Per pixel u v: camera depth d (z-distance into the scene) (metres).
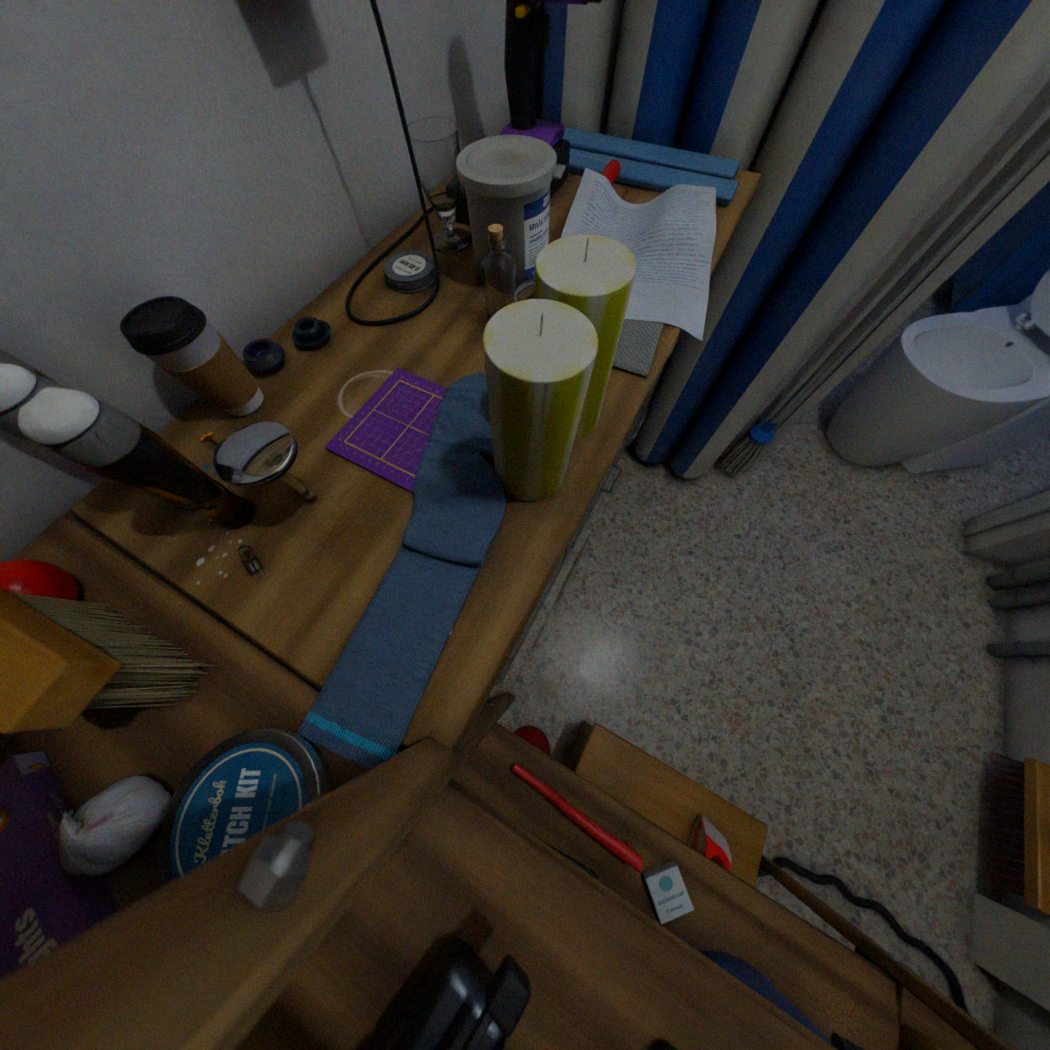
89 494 0.361
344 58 0.396
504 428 0.249
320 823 0.117
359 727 0.266
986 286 1.386
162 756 0.265
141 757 0.265
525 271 0.445
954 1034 0.473
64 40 0.250
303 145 0.398
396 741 0.262
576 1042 0.201
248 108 0.346
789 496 1.290
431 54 0.478
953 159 0.503
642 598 1.156
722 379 0.948
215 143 0.337
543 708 1.035
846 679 1.043
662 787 0.754
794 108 0.533
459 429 0.373
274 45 0.343
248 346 0.410
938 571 1.163
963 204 0.624
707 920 0.481
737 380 0.903
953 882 0.858
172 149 0.315
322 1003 0.210
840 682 1.040
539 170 0.368
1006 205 0.599
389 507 0.344
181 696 0.269
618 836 0.520
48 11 0.241
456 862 0.235
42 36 0.242
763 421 1.158
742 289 0.736
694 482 1.325
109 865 0.218
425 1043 0.176
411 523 0.322
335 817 0.123
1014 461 1.321
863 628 1.099
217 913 0.075
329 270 0.484
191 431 0.390
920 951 0.812
